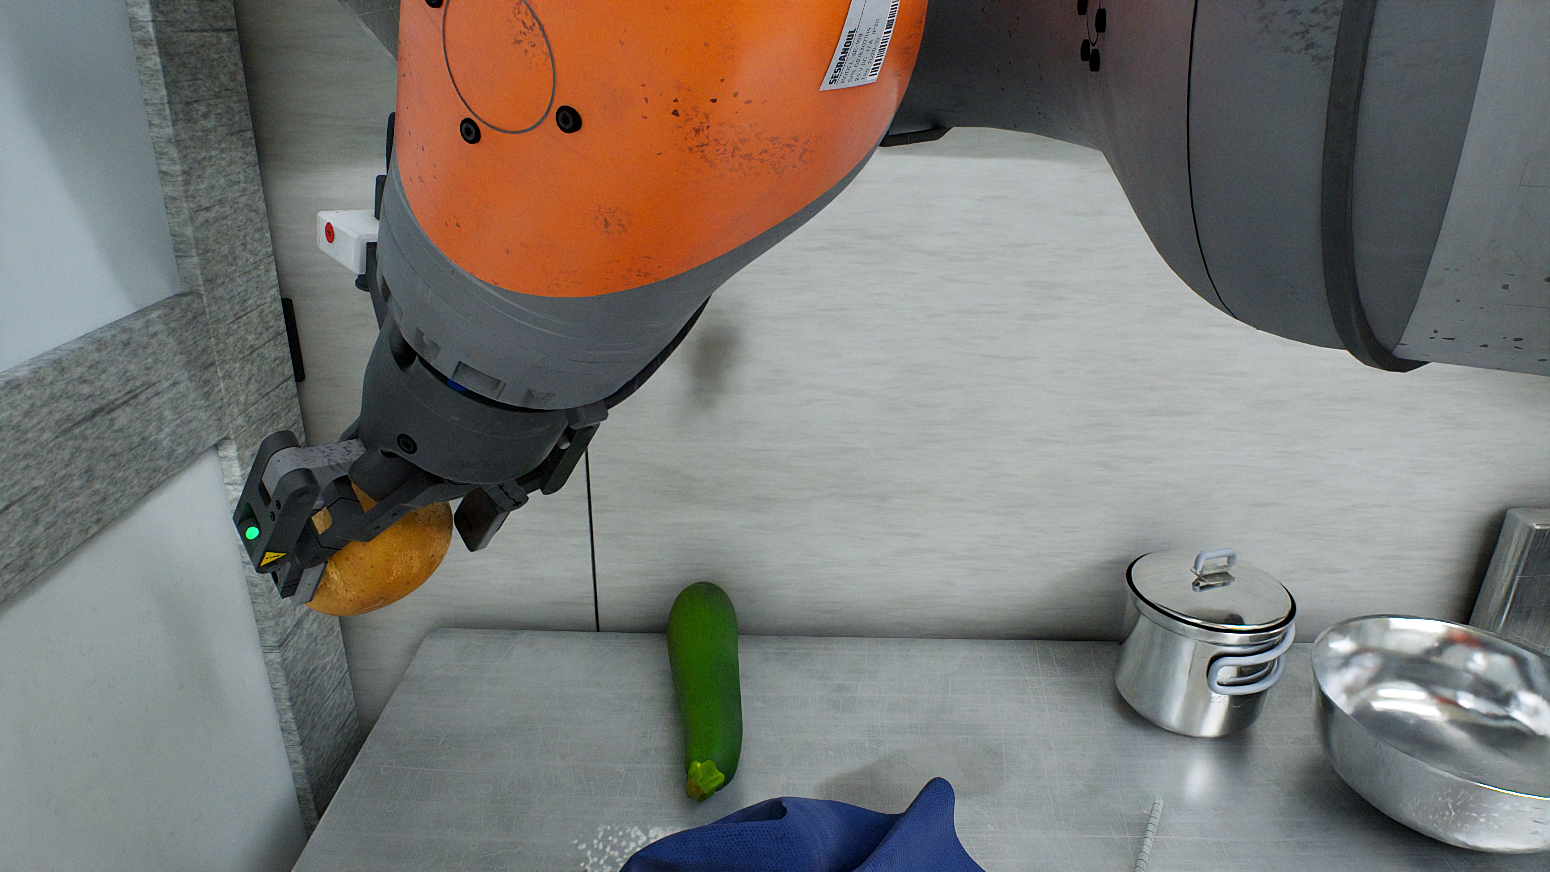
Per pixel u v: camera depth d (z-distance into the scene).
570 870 0.536
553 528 0.735
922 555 0.739
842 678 0.702
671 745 0.633
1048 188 0.632
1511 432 0.692
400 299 0.288
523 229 0.243
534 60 0.207
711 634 0.669
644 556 0.743
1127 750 0.632
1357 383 0.679
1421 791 0.521
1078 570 0.742
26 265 0.437
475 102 0.223
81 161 0.471
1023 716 0.664
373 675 0.791
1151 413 0.691
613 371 0.302
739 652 0.730
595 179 0.224
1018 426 0.697
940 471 0.711
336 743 0.747
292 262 0.659
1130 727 0.653
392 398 0.330
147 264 0.527
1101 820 0.574
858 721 0.658
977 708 0.672
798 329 0.672
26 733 0.439
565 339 0.278
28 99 0.434
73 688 0.471
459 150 0.235
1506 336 0.159
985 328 0.669
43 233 0.447
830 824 0.543
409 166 0.257
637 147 0.214
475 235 0.252
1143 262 0.649
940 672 0.710
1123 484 0.713
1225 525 0.725
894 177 0.631
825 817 0.543
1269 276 0.171
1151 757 0.626
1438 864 0.539
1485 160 0.135
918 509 0.724
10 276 0.427
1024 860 0.546
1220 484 0.712
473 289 0.267
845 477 0.715
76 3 0.462
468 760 0.616
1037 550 0.735
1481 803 0.501
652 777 0.605
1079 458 0.706
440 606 0.764
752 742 0.637
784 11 0.193
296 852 0.706
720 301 0.665
